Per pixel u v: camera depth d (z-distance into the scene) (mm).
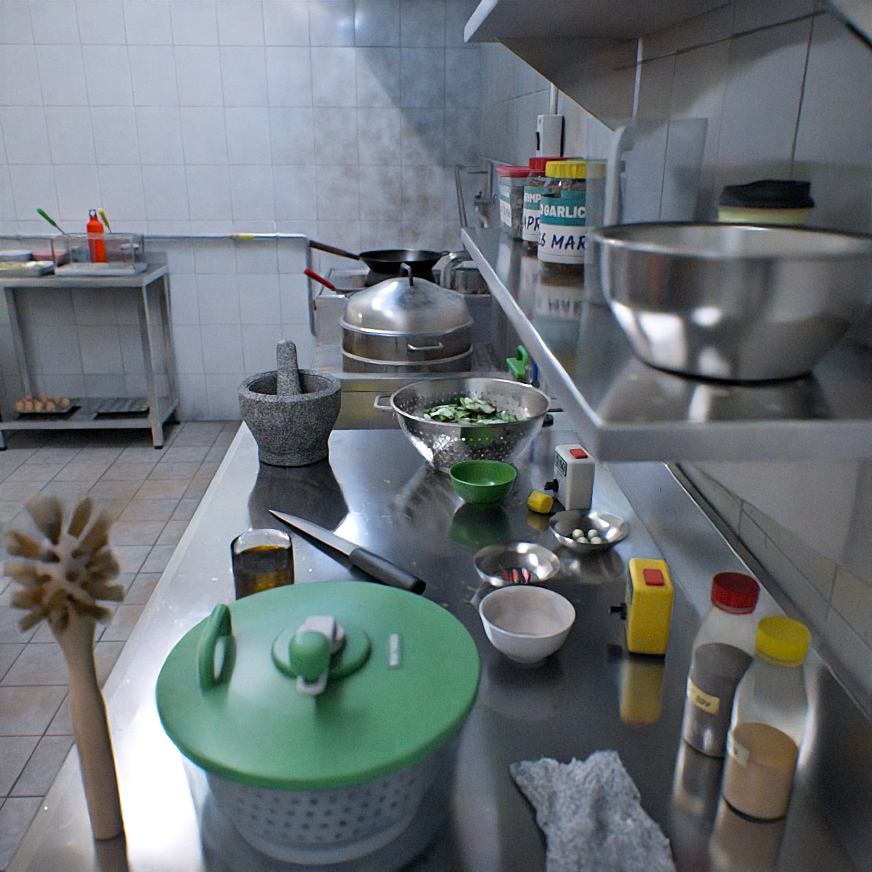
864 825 652
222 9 3594
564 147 1882
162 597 1032
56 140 3749
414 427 1352
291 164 3828
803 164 778
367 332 2135
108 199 3847
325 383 1488
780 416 489
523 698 850
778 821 700
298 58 3674
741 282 503
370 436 1580
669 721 818
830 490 585
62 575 588
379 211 3918
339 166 3840
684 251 504
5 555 2892
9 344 4062
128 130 3747
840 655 723
